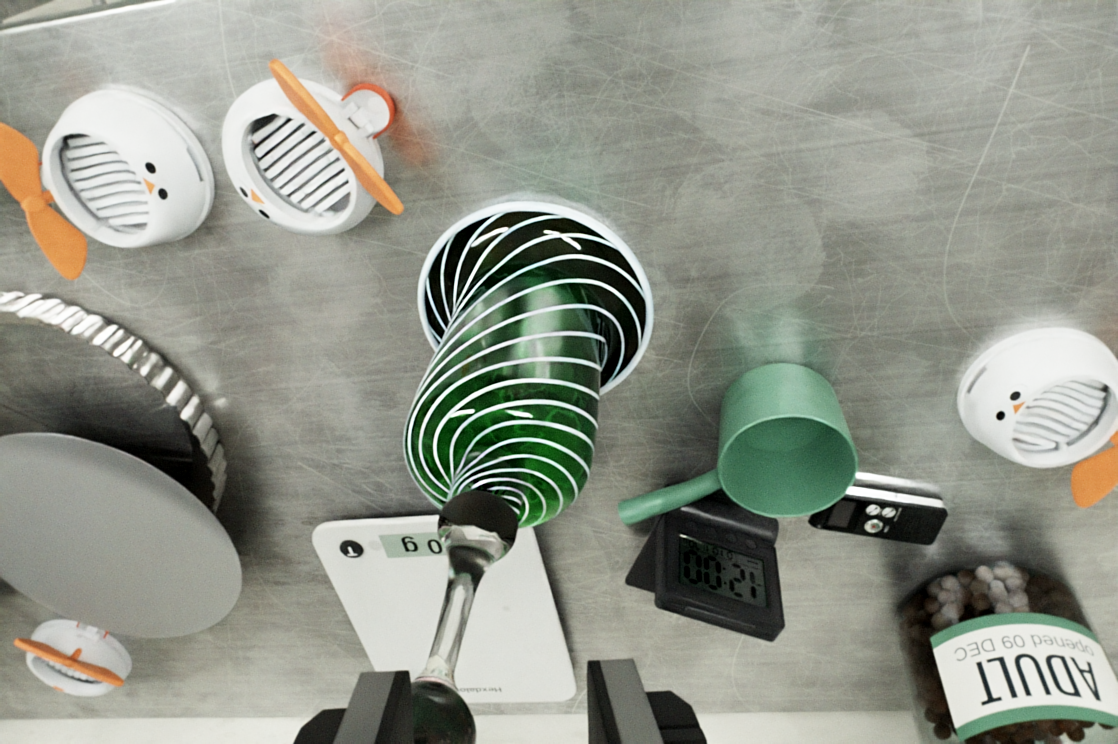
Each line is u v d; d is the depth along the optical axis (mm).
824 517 578
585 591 669
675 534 558
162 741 825
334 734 114
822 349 517
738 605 527
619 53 429
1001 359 496
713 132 447
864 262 481
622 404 558
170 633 709
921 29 408
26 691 843
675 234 483
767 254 485
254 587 710
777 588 548
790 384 503
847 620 656
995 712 515
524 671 708
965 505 577
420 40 436
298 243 513
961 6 400
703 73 430
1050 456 518
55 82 470
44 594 696
